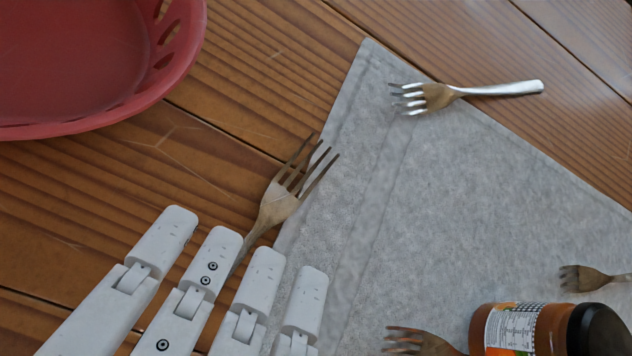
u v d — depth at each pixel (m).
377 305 0.242
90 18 0.196
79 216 0.186
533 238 0.304
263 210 0.212
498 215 0.292
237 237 0.139
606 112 0.369
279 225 0.225
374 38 0.272
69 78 0.189
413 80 0.274
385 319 0.242
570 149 0.340
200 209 0.208
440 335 0.258
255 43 0.233
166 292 0.197
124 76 0.199
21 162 0.179
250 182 0.221
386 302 0.244
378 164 0.255
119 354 0.185
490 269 0.283
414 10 0.287
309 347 0.121
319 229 0.232
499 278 0.285
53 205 0.182
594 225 0.337
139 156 0.200
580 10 0.372
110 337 0.094
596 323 0.201
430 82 0.281
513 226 0.297
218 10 0.226
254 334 0.114
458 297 0.268
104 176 0.192
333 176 0.240
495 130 0.302
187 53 0.155
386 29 0.275
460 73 0.298
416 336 0.249
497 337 0.233
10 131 0.129
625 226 0.353
